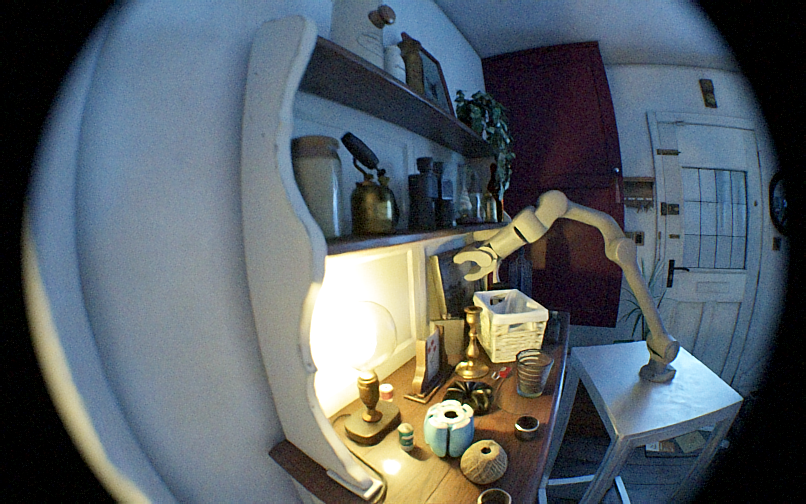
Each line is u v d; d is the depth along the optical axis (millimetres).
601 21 838
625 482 798
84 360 125
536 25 1014
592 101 1129
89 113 161
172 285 291
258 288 352
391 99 489
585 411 1273
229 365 358
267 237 319
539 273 1439
